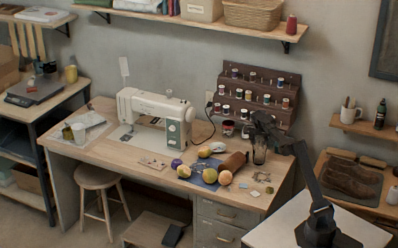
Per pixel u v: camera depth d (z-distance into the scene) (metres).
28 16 2.832
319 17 2.268
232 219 2.328
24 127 3.186
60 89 2.939
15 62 2.976
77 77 3.084
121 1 2.491
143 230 2.969
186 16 2.364
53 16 2.816
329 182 2.260
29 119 2.665
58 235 3.057
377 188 2.273
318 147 2.612
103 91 3.134
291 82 2.485
